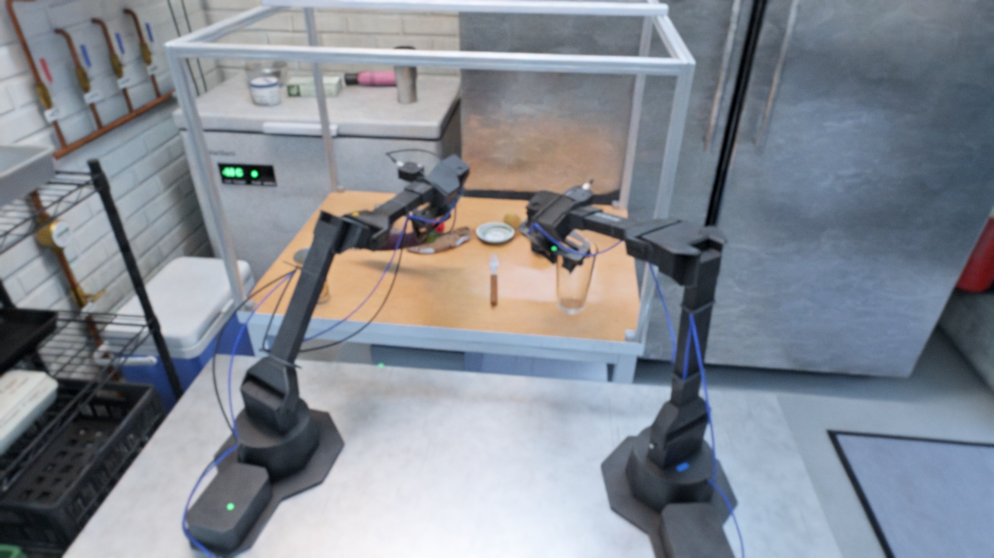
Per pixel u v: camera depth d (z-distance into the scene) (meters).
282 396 0.986
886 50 1.505
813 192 1.718
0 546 1.283
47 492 1.586
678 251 0.775
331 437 1.086
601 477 1.026
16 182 1.230
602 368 1.897
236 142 2.061
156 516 0.963
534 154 1.746
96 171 1.349
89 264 1.918
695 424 0.938
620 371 1.300
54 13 1.732
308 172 2.092
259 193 2.157
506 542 0.925
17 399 1.230
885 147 1.630
